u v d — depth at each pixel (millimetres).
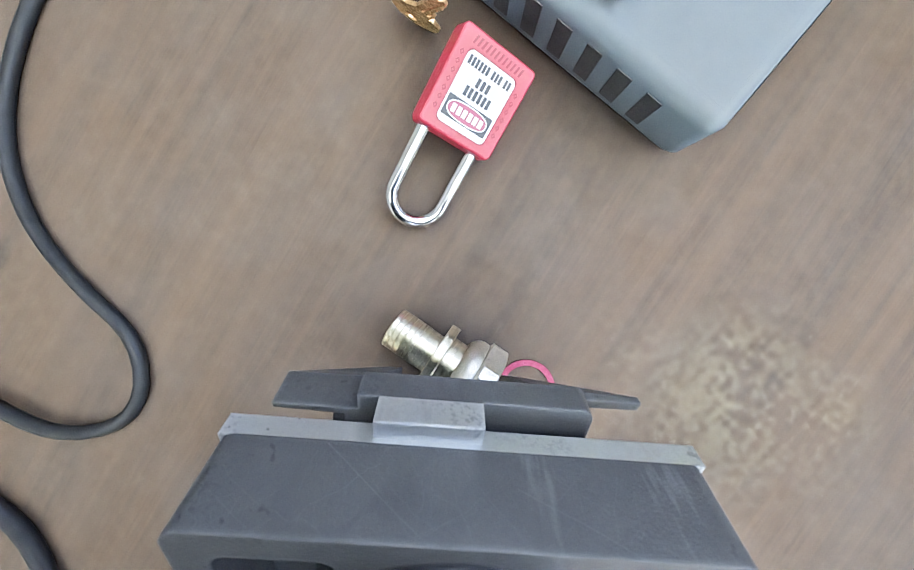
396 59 190
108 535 201
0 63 187
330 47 190
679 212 189
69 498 201
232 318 196
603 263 191
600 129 189
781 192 188
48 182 195
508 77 161
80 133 194
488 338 193
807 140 187
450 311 193
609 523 65
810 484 192
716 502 71
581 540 62
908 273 188
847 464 192
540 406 81
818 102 186
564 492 69
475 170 191
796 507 193
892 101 185
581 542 62
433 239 192
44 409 200
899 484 191
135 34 192
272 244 194
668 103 150
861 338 189
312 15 190
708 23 142
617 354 192
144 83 193
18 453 201
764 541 194
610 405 91
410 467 71
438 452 74
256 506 62
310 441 74
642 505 69
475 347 167
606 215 190
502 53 156
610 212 190
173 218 195
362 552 60
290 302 195
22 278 197
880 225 187
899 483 191
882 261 188
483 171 190
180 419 198
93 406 199
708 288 190
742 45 142
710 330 191
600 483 72
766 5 142
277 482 66
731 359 191
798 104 186
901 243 187
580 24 148
